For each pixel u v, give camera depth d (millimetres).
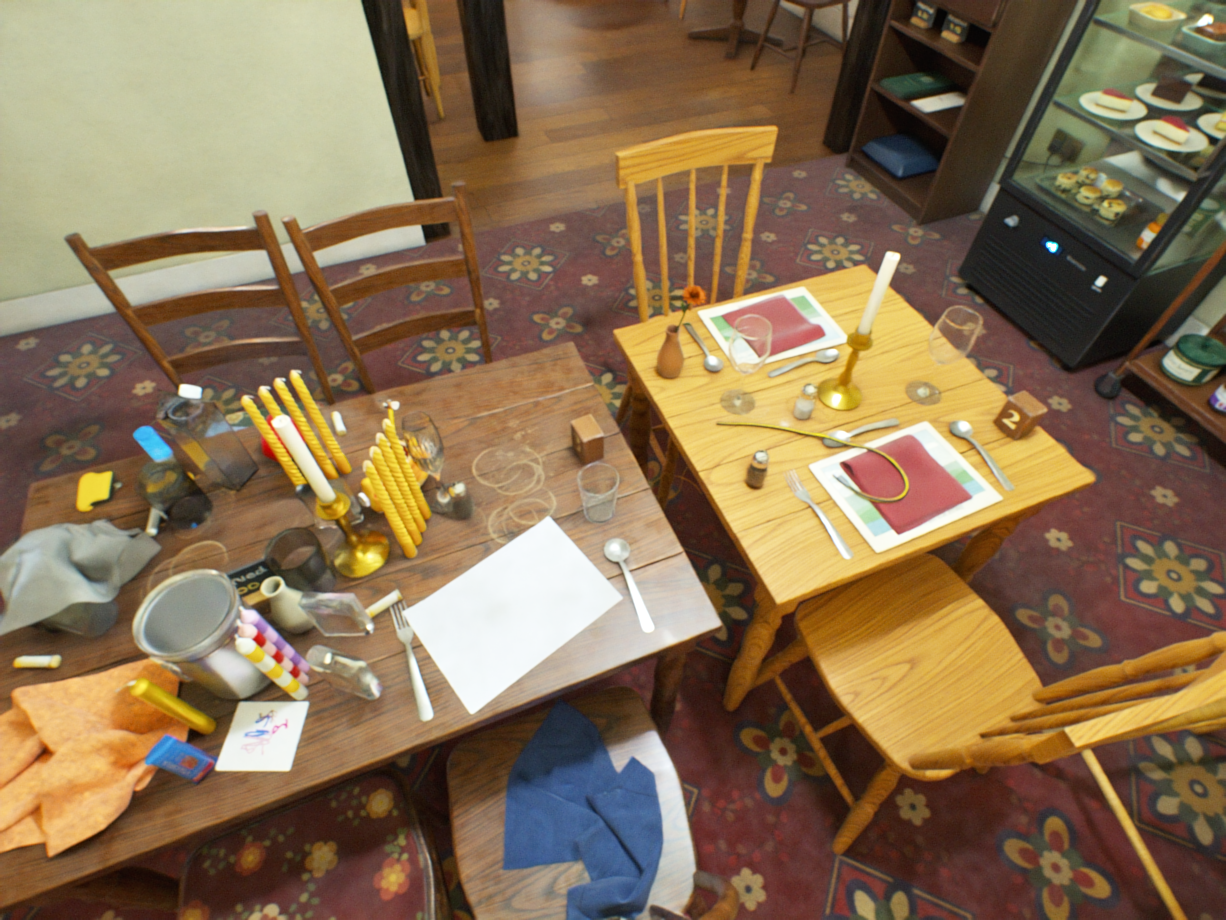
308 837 1110
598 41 4525
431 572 1106
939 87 3002
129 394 2403
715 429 1305
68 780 854
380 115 2535
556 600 1072
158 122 2287
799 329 1466
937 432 1292
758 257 2928
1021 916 1411
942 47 2687
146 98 2225
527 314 2683
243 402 1001
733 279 2827
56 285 2553
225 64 2237
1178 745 1629
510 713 979
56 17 1997
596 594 1079
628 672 1748
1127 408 2345
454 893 1440
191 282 2728
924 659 1301
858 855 1483
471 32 3192
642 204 3208
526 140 3625
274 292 1498
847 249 2965
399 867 1082
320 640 1031
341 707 966
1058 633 1814
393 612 1060
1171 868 1466
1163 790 1565
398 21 2359
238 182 2523
